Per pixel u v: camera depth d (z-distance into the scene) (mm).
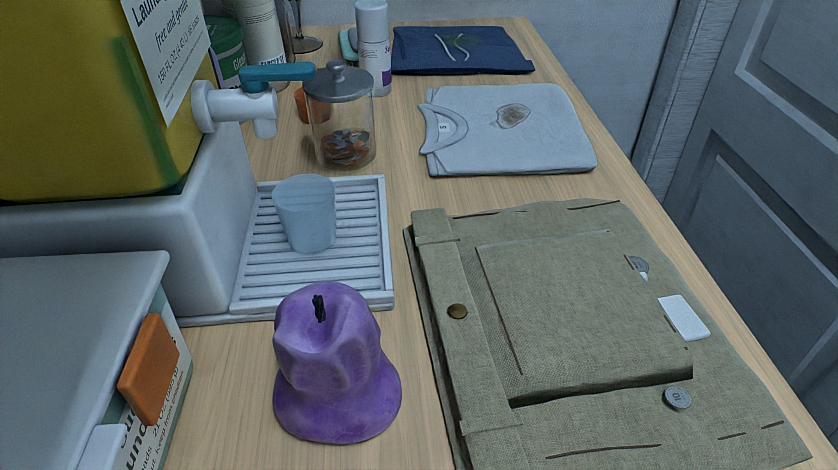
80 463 262
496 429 353
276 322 342
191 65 416
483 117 727
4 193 366
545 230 526
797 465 371
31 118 332
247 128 728
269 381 426
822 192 824
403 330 464
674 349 389
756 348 445
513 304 422
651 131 1182
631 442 360
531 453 349
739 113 999
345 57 841
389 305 473
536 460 347
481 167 627
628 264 456
